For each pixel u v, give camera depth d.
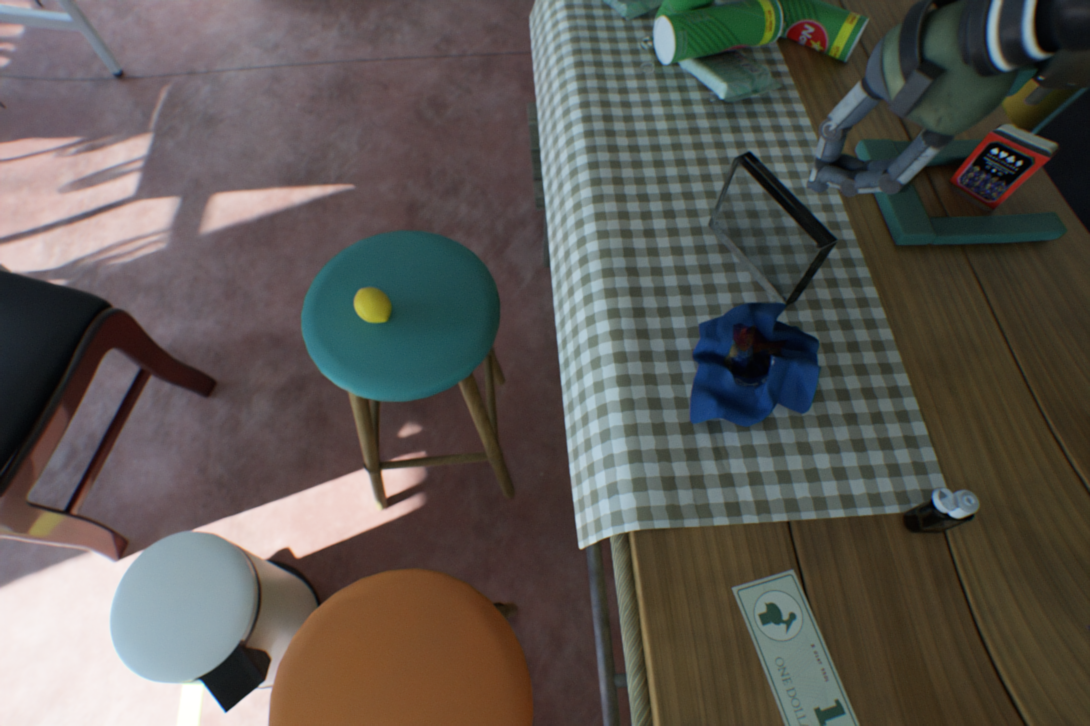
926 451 0.666
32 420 1.209
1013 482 0.650
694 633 0.587
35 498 1.592
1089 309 0.750
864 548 0.621
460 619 0.835
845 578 0.608
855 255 0.788
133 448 1.655
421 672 0.806
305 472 1.621
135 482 1.611
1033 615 0.590
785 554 0.619
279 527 1.556
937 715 0.551
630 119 0.903
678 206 0.827
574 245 0.824
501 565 1.509
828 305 0.753
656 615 0.594
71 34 2.481
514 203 2.041
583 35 0.988
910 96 0.407
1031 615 0.590
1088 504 0.640
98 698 1.377
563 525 1.551
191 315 1.848
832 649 0.578
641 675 0.583
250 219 2.016
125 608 1.056
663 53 0.916
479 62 2.364
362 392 1.009
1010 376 0.708
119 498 1.592
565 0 1.035
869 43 0.990
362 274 1.099
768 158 0.866
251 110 2.257
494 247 1.958
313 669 0.808
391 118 2.227
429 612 0.839
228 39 2.459
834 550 0.621
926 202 0.831
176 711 1.364
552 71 0.990
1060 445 0.672
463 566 1.508
